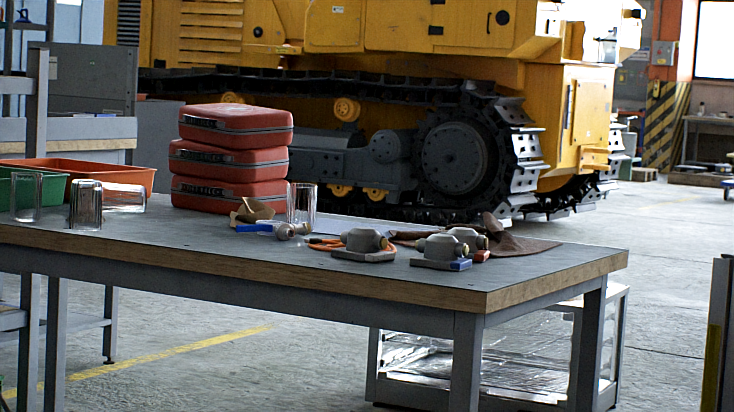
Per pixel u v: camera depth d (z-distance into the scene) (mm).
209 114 3220
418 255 2612
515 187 9485
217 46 11126
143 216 3102
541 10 9311
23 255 2850
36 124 3755
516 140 9431
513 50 9344
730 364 2844
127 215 3103
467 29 9475
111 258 2705
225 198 3215
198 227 2964
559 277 2649
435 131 9682
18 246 2855
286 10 10820
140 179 3443
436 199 9906
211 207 3245
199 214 3208
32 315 3815
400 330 2448
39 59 3737
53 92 8961
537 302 2642
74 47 8857
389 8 9762
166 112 8961
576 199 11313
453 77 10228
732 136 19012
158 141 8917
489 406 4732
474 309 2346
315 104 10795
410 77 9740
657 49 18531
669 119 18624
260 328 6231
